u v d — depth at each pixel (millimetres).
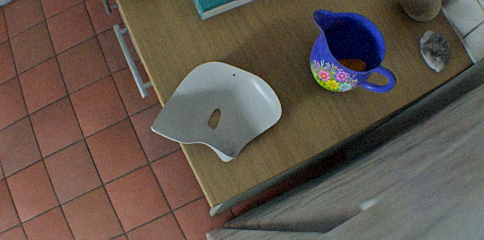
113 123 1506
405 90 672
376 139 1280
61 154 1450
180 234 1425
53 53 1553
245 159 610
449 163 125
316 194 378
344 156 1568
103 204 1421
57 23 1591
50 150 1448
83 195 1420
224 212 1464
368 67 618
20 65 1523
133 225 1414
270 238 207
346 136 637
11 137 1440
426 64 692
